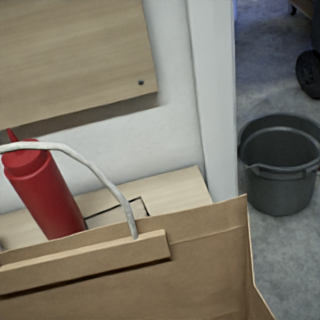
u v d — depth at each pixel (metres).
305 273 1.297
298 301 1.233
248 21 2.738
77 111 0.489
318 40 1.694
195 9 0.412
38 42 0.400
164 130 0.538
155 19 0.425
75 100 0.457
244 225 0.253
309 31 2.486
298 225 1.439
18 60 0.409
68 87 0.443
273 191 1.380
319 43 1.695
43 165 0.402
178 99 0.506
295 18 2.650
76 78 0.437
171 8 0.420
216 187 0.623
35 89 0.437
